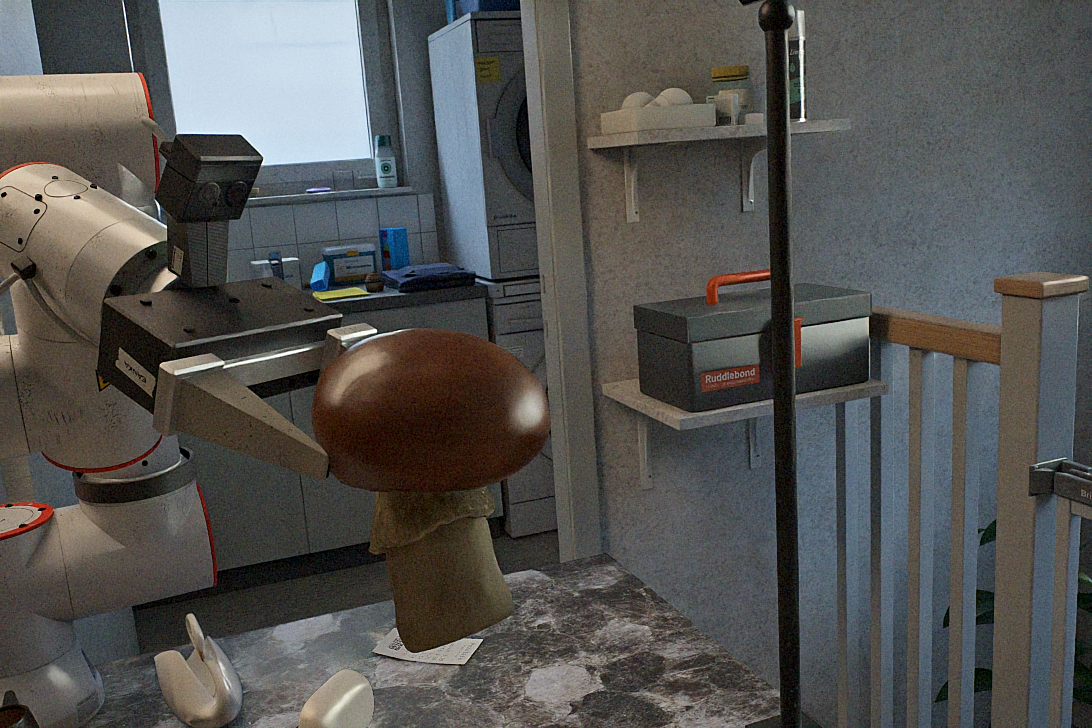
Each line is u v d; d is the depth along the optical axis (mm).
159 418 472
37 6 3173
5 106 875
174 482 1006
